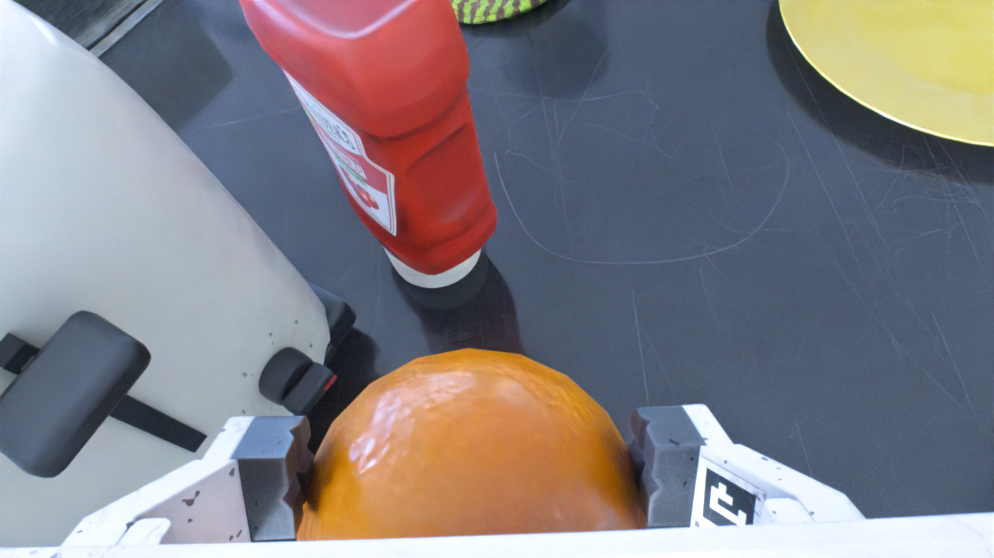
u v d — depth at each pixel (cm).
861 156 33.4
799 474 10.5
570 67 38.6
